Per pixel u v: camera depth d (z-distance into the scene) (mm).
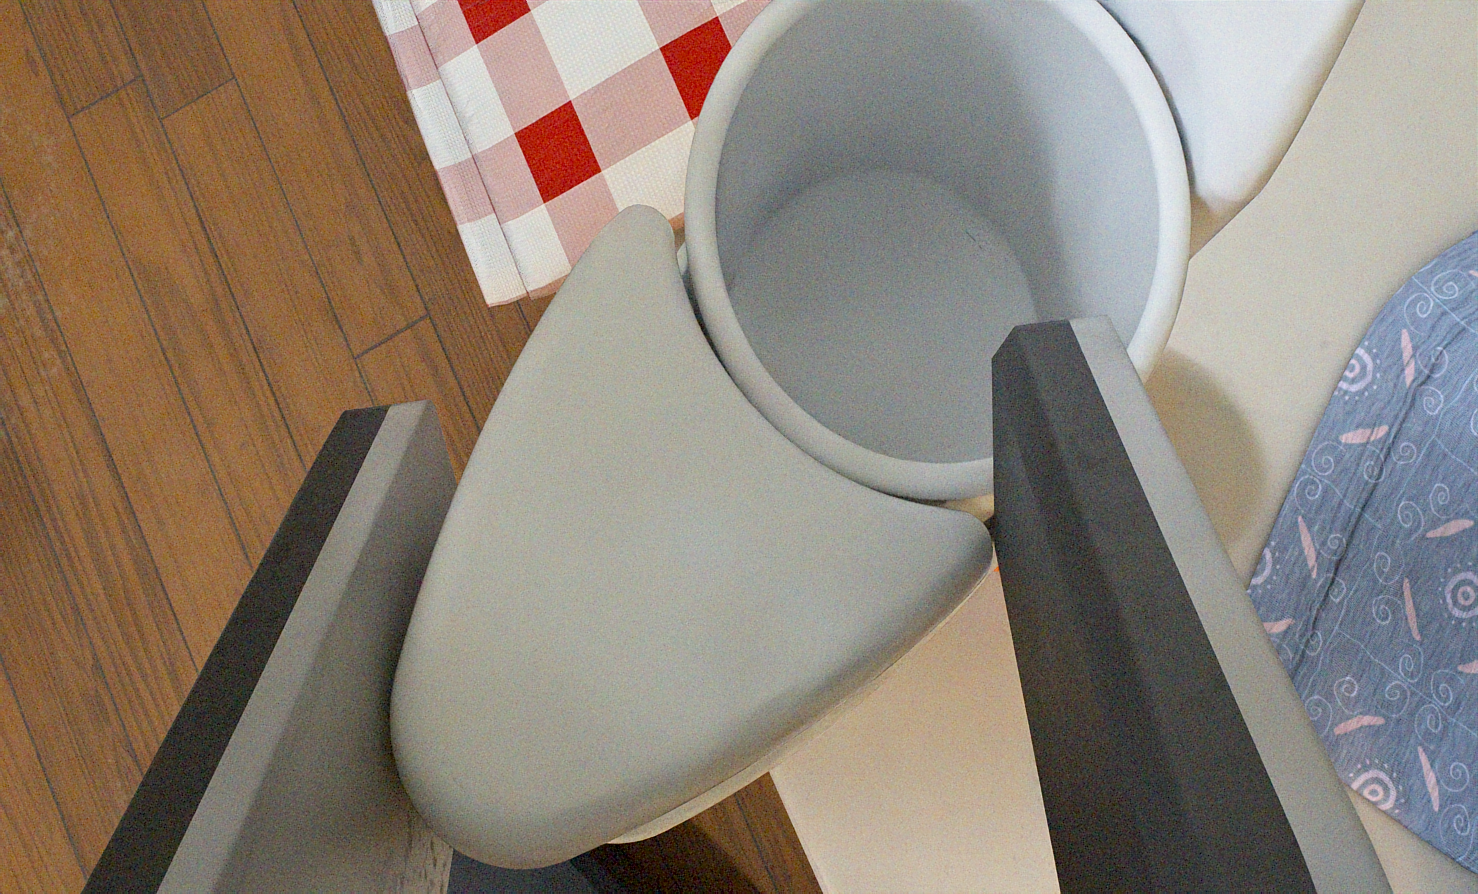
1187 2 109
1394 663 454
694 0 453
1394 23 482
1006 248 163
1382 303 471
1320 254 473
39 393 1391
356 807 82
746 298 166
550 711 88
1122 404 88
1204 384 469
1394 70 480
